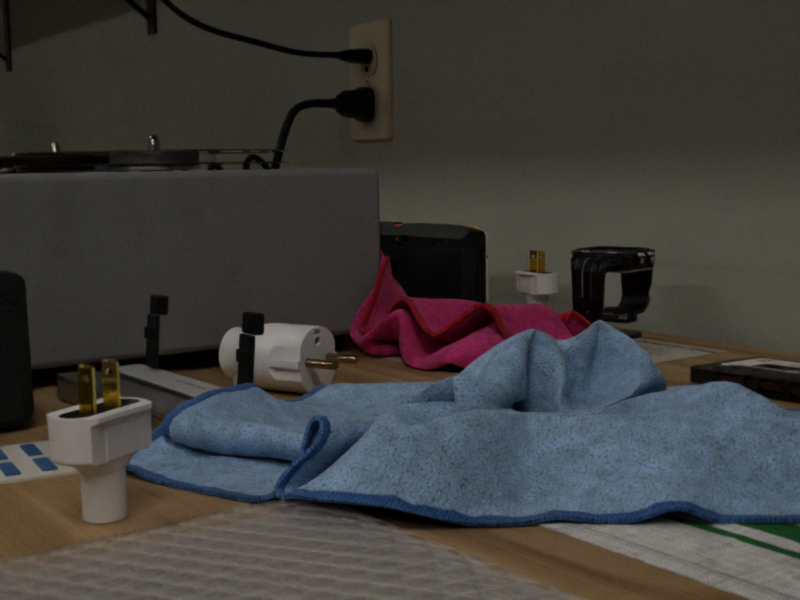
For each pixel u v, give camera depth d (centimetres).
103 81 170.4
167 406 51.8
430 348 70.4
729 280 78.2
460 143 101.3
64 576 34.4
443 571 34.3
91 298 64.5
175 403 52.4
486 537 37.4
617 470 40.0
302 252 72.0
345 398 56.0
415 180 107.3
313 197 72.2
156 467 45.2
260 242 70.3
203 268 68.3
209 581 33.8
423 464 38.6
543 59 91.7
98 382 57.9
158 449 47.7
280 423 49.6
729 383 44.8
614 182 86.3
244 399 50.5
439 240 87.5
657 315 83.8
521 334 47.5
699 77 79.0
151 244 66.3
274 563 35.3
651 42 82.3
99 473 39.2
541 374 47.4
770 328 75.7
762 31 74.5
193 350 68.5
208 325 68.8
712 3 77.6
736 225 77.4
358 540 37.3
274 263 71.0
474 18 98.4
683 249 81.3
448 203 103.4
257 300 70.5
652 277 83.9
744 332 77.5
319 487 38.7
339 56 109.3
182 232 67.3
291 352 60.1
